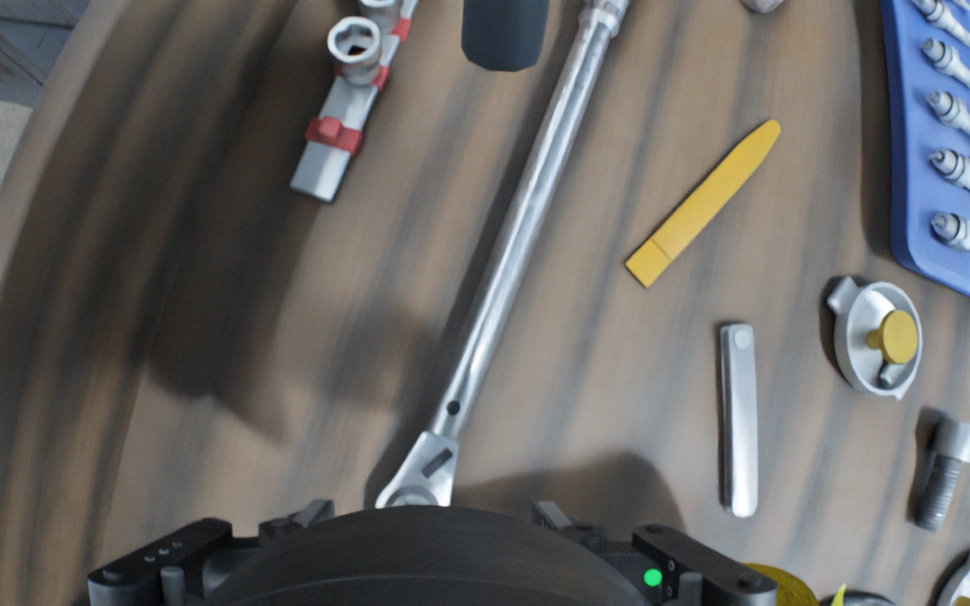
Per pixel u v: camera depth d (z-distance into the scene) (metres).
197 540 0.123
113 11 0.148
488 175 0.274
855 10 0.308
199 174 0.248
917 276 0.288
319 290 0.262
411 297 0.265
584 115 0.281
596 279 0.272
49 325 0.167
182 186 0.236
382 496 0.239
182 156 0.227
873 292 0.281
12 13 0.626
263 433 0.253
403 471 0.241
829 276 0.283
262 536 0.139
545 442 0.262
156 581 0.097
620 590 0.055
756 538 0.264
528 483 0.260
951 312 0.288
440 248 0.269
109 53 0.152
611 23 0.267
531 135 0.278
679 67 0.289
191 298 0.257
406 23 0.273
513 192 0.274
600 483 0.262
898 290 0.268
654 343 0.271
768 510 0.266
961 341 0.287
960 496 0.276
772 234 0.282
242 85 0.257
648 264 0.272
